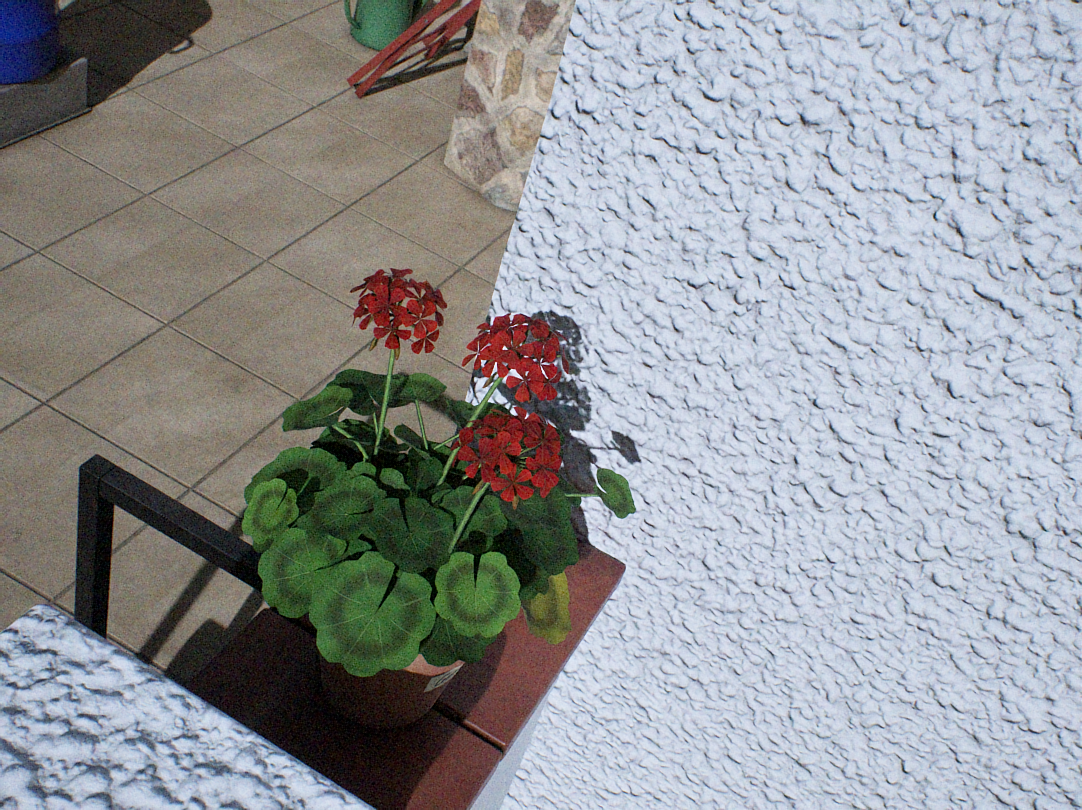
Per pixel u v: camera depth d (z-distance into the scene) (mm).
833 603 1004
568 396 1015
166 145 3105
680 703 1144
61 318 2547
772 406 932
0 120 2869
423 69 3774
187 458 2357
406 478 798
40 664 630
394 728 895
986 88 753
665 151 865
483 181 3313
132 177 2968
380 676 828
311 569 760
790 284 874
